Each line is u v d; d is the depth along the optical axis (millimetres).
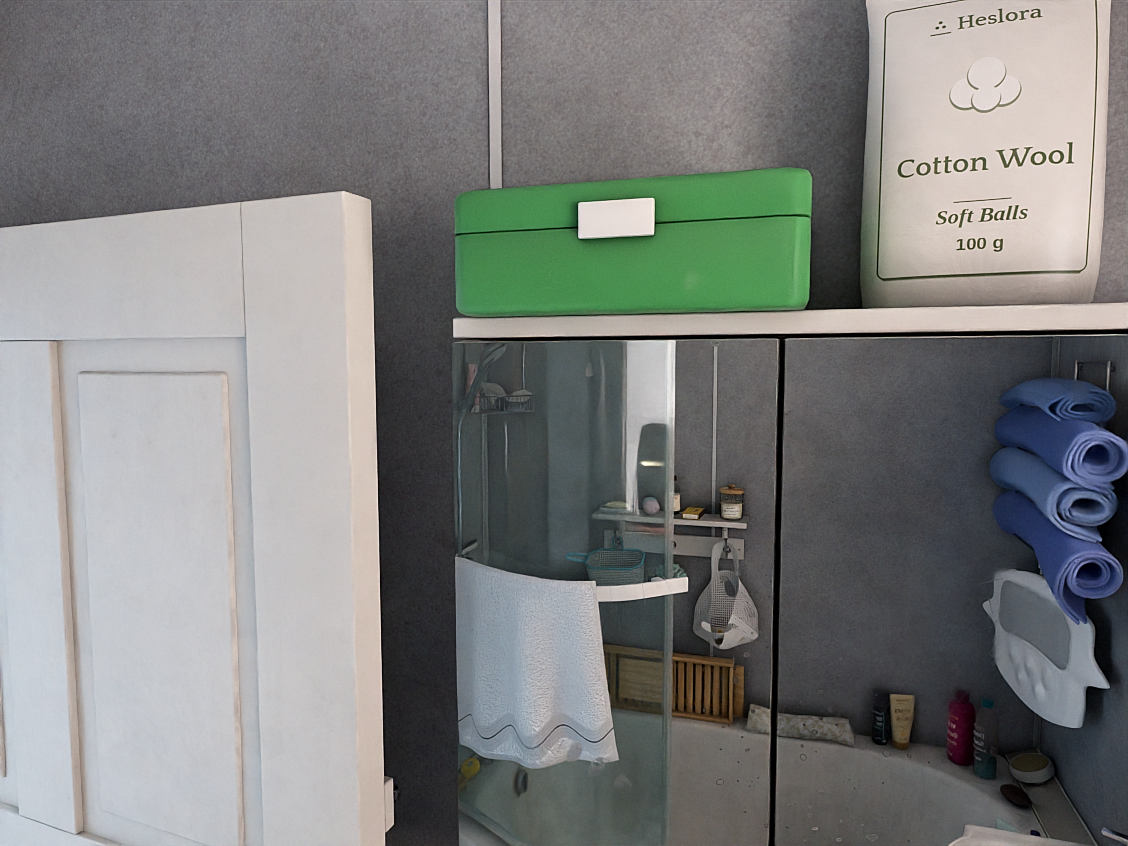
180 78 782
